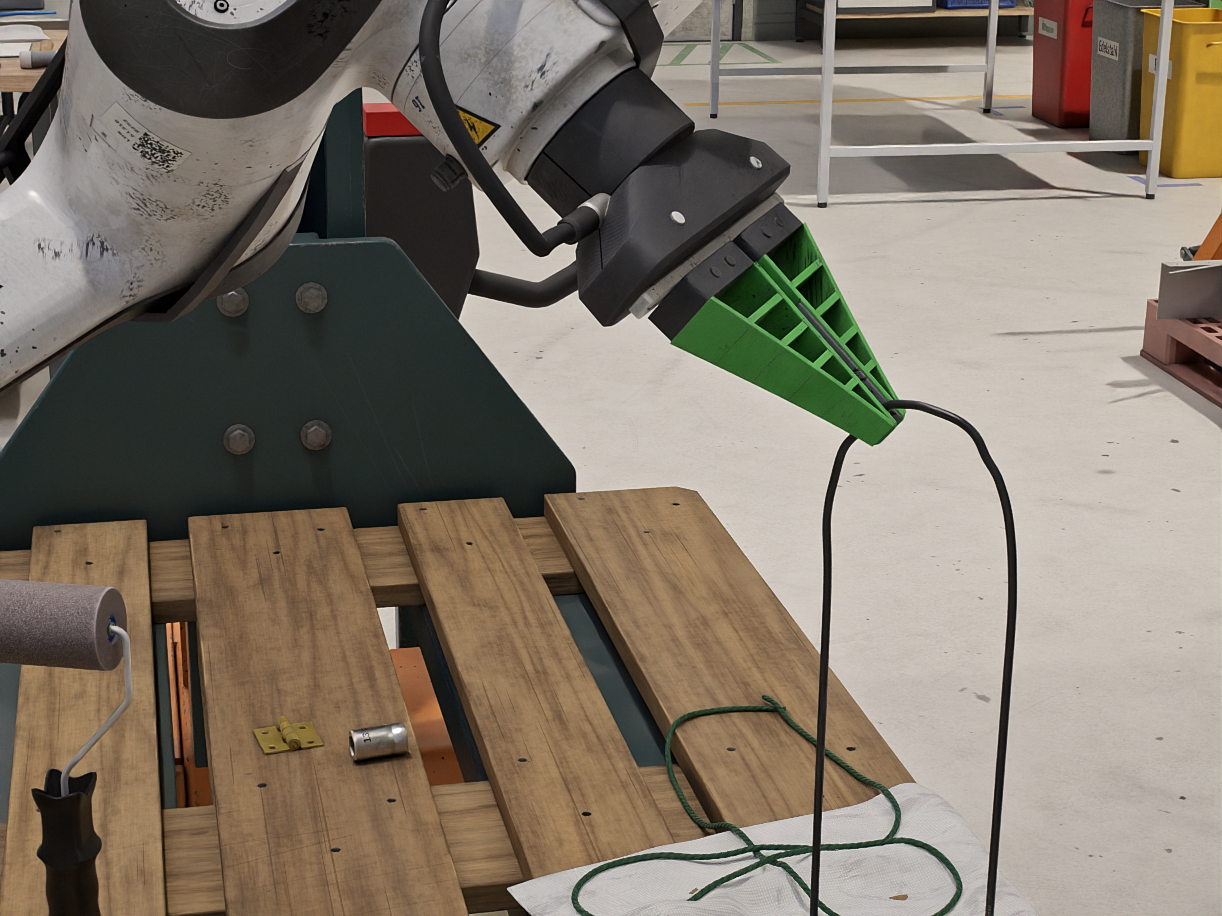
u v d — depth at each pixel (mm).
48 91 848
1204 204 8074
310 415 2026
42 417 1974
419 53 737
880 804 1491
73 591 1171
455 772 2217
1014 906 1346
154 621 1888
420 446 2058
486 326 6371
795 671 1704
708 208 791
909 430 5489
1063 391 5820
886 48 11752
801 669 1707
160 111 738
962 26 12188
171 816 1517
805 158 8826
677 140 808
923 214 7861
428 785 1517
